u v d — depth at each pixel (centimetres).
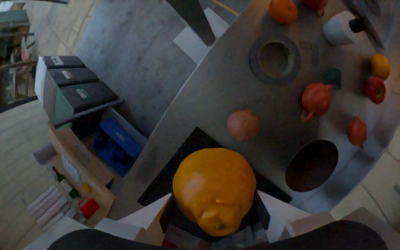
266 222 6.8
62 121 69.8
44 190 60.3
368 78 22.6
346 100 28.0
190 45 113.0
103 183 66.5
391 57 16.1
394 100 18.7
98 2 107.7
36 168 64.4
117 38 121.1
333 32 20.0
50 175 73.8
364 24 10.5
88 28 121.0
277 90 31.9
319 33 24.6
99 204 68.3
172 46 116.7
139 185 51.1
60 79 89.2
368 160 24.8
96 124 131.2
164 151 43.1
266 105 33.5
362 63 22.9
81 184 65.9
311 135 33.5
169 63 122.2
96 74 138.9
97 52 129.7
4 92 136.7
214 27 104.6
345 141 31.5
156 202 8.5
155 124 144.2
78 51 133.4
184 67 121.3
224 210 7.6
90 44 127.7
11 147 46.4
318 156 34.7
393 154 15.5
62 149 59.3
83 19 117.4
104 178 69.3
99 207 70.2
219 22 102.4
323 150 33.0
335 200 29.4
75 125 95.7
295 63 25.8
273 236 5.8
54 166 67.9
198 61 116.5
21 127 66.3
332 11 20.7
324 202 33.0
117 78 135.6
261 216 7.8
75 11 113.8
